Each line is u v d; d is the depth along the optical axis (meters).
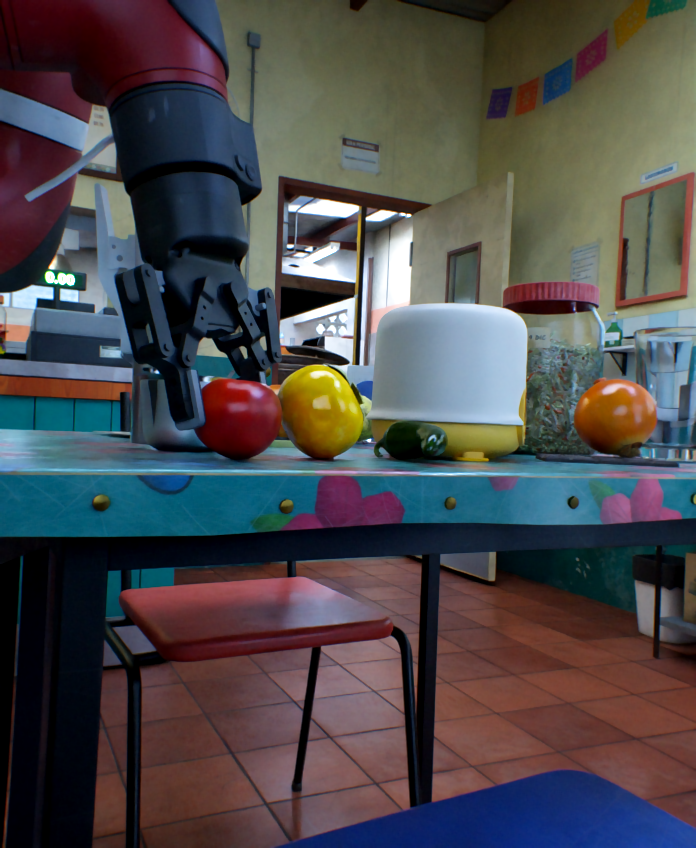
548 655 2.665
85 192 3.655
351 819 1.517
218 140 0.519
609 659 2.657
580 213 3.759
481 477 0.497
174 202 0.504
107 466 0.411
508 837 0.592
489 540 0.558
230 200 0.523
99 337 2.410
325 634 1.157
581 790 0.674
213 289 0.518
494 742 1.912
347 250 9.905
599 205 3.644
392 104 4.328
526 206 4.141
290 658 2.499
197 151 0.508
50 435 0.904
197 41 0.518
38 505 0.378
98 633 0.435
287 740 1.869
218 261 0.541
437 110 4.452
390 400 0.679
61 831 0.430
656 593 2.704
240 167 0.543
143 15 0.504
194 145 0.507
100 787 1.612
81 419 2.287
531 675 2.440
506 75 4.356
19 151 0.810
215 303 0.531
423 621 1.362
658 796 1.681
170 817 1.502
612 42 3.620
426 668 1.355
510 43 4.335
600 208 3.637
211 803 1.559
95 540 0.432
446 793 1.639
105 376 2.298
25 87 0.797
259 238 4.019
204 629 1.121
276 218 4.056
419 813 0.621
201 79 0.516
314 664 1.566
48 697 0.958
